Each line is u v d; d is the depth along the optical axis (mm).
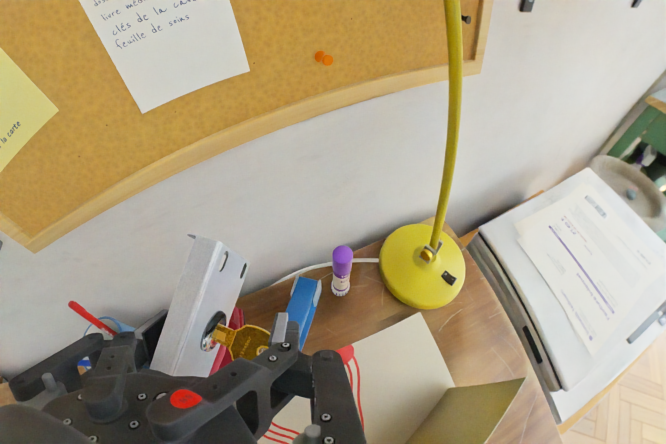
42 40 94
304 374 97
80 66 115
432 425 191
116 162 176
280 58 143
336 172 256
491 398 130
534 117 228
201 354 150
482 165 302
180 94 149
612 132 306
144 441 61
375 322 302
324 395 75
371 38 136
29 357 456
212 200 249
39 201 178
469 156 278
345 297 332
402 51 145
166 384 89
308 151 227
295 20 123
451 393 208
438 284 274
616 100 201
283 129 203
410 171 280
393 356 271
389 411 241
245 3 111
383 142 235
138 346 130
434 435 170
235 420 70
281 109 171
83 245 249
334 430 60
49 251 241
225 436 63
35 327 358
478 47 133
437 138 242
